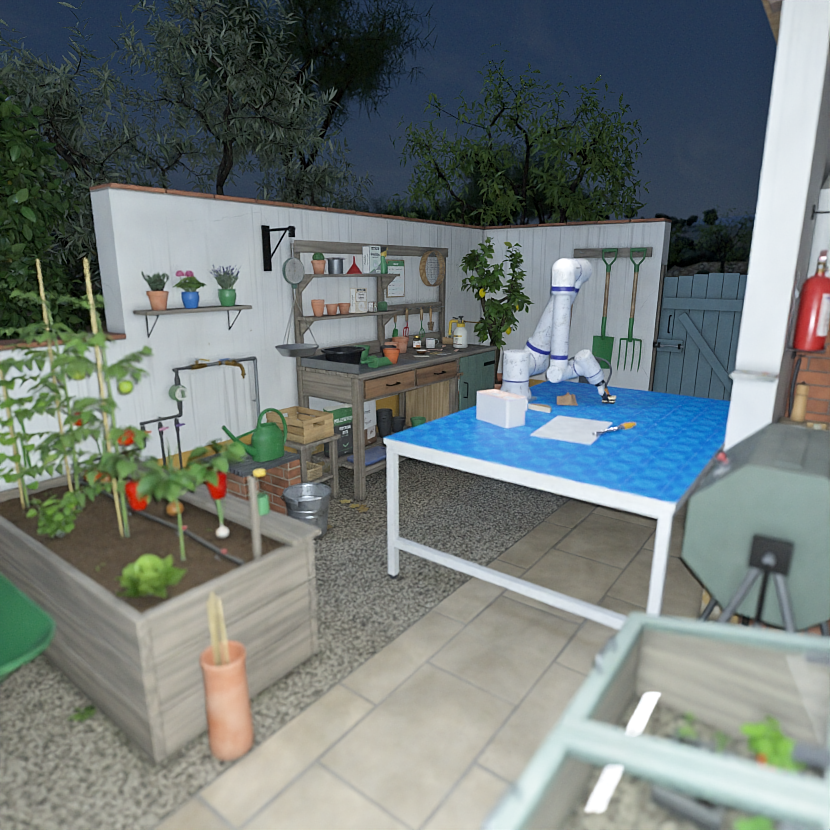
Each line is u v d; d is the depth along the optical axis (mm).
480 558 3059
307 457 4090
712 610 2344
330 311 3948
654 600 2044
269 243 3615
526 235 5393
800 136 2000
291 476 3491
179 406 3219
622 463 2331
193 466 2009
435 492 3974
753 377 2146
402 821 1589
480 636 2404
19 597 1658
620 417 3067
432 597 2692
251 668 2019
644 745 1005
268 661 2081
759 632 1275
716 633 1317
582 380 4562
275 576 2046
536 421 2985
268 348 3752
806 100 1969
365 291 4196
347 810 1618
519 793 933
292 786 1694
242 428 3682
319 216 3930
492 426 2888
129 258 2943
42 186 4333
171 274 3140
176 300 3187
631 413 3154
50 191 4375
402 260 4696
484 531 3377
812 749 922
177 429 3237
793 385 2683
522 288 5360
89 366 2020
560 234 5194
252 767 1761
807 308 2203
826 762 891
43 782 1696
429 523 3485
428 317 5131
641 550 3146
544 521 3521
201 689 1856
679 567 2963
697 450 2500
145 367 3102
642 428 2852
